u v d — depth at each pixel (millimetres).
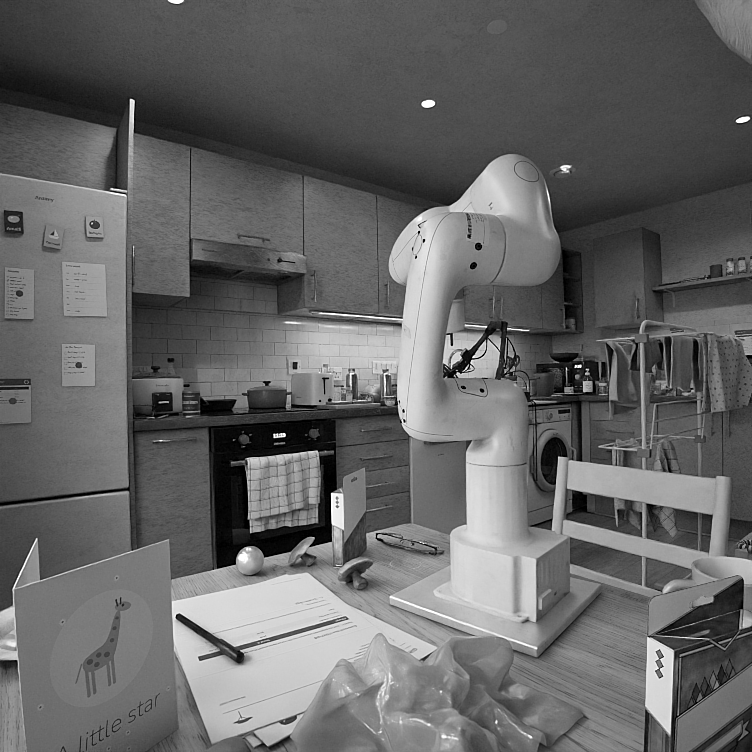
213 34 1803
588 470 1038
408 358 563
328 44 1888
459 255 513
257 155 2792
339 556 762
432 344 539
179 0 1611
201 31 1783
